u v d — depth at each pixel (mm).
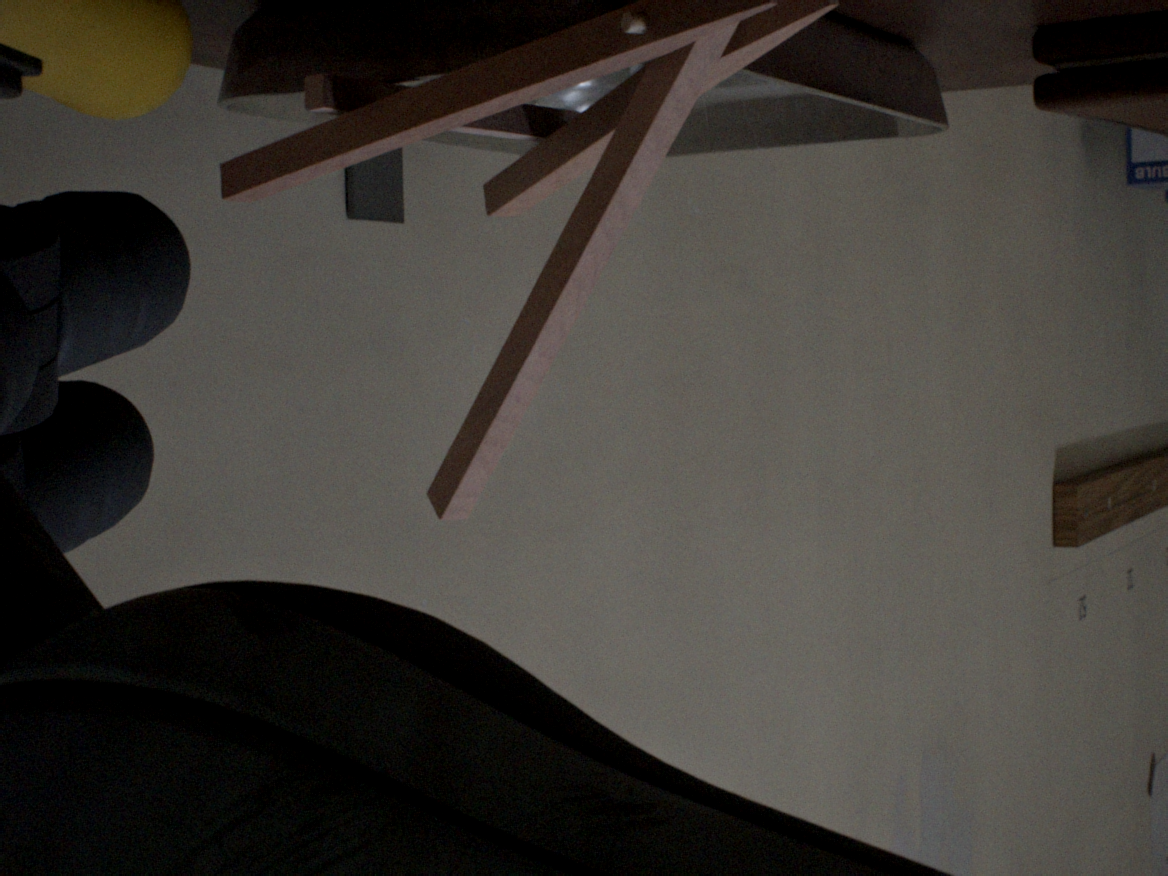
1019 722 1388
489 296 691
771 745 944
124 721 100
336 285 604
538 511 725
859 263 1064
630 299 798
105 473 214
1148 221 1836
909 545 1148
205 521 545
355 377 614
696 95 352
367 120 389
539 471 726
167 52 368
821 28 444
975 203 1280
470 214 679
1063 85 486
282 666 101
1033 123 1424
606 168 365
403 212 634
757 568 927
